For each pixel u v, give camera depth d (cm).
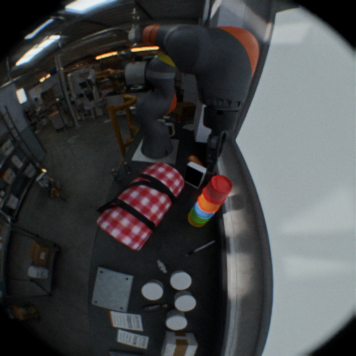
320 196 20.0
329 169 17.2
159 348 17.0
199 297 38.3
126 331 22.1
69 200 148.3
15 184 115.8
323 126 17.0
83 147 225.0
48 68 252.5
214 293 39.5
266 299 24.3
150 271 44.7
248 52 10.0
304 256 20.2
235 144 73.1
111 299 30.8
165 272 43.9
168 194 49.0
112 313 27.7
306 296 11.8
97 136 251.4
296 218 27.7
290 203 31.4
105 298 29.9
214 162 25.6
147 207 44.0
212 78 15.6
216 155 24.5
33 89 256.1
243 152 66.4
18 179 124.6
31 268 46.3
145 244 52.3
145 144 79.5
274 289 25.1
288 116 30.1
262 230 41.5
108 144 232.6
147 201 44.7
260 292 27.8
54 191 121.4
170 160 84.5
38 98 333.3
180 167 82.9
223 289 35.3
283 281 23.4
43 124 278.1
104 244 49.1
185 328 27.1
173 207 65.3
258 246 39.8
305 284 14.8
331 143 15.6
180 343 16.7
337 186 14.7
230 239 41.7
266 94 39.0
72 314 48.1
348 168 11.3
